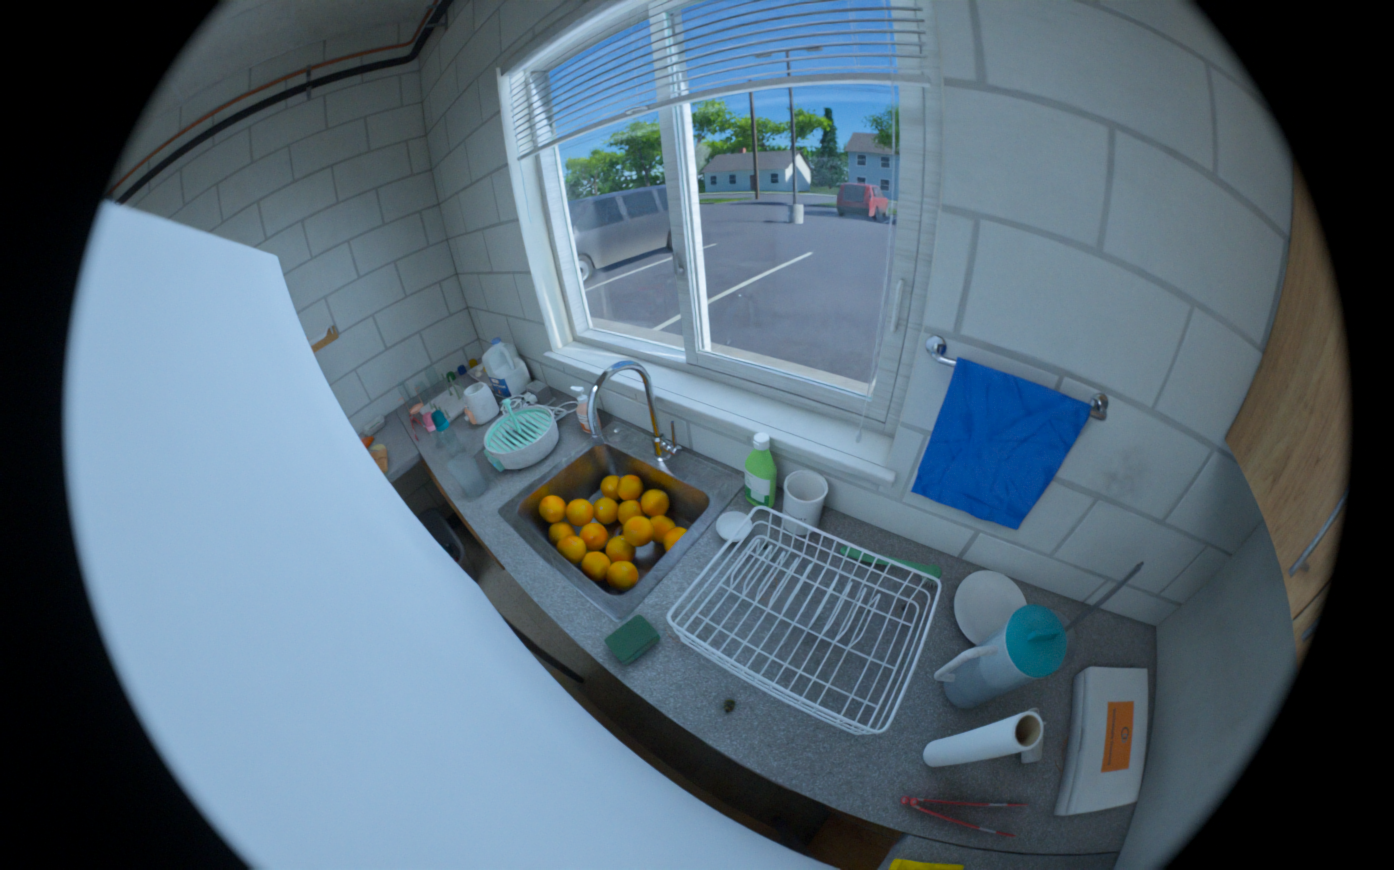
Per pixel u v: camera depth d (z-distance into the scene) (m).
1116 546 0.414
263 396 0.142
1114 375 0.336
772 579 0.726
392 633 0.167
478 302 1.581
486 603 0.695
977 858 0.167
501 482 1.045
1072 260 0.316
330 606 0.113
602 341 1.280
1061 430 0.395
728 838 0.260
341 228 0.971
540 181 1.007
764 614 0.661
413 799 0.054
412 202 1.224
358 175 0.923
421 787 0.065
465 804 0.076
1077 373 0.384
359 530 0.241
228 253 0.098
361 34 0.468
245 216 0.503
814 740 0.459
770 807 0.813
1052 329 0.387
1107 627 0.425
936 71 0.333
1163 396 0.273
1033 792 0.228
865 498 0.808
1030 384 0.411
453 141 1.003
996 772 0.302
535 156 0.952
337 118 0.672
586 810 0.155
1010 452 0.473
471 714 0.174
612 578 0.874
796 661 0.592
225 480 0.066
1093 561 0.465
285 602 0.074
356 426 1.336
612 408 1.278
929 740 0.406
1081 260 0.306
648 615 0.697
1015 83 0.225
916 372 0.583
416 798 0.056
